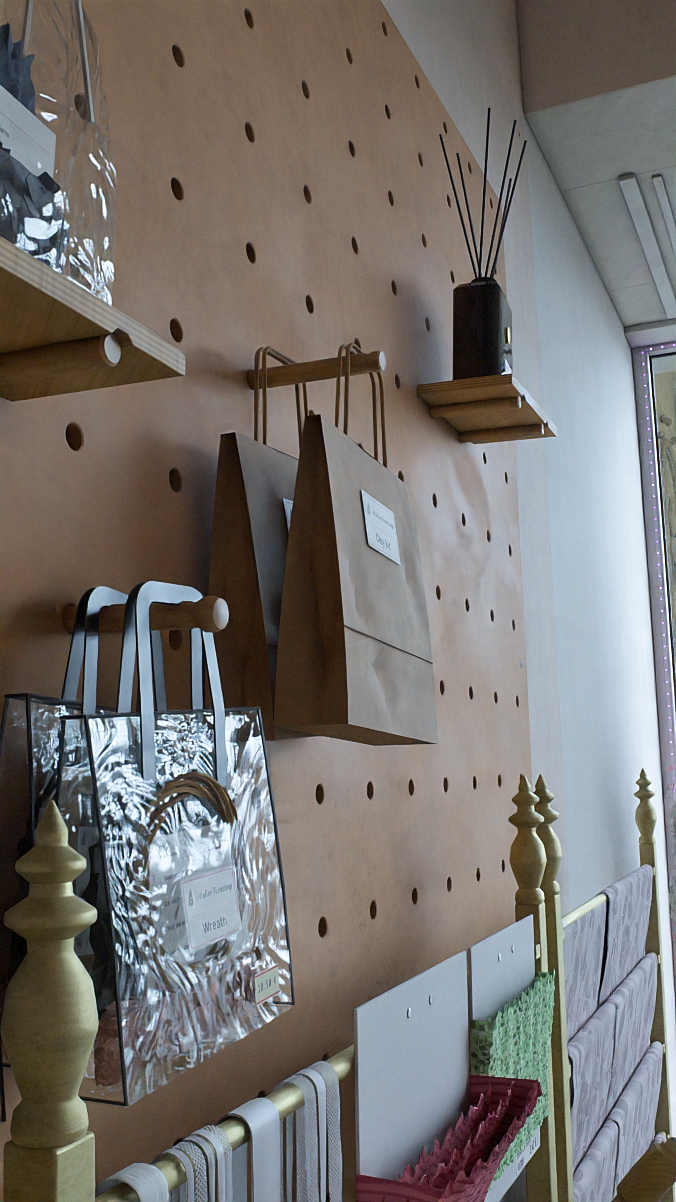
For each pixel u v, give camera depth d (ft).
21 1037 1.269
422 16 4.758
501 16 6.299
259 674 2.258
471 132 5.372
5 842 1.713
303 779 2.718
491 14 6.055
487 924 4.039
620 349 9.592
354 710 2.147
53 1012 1.277
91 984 1.333
